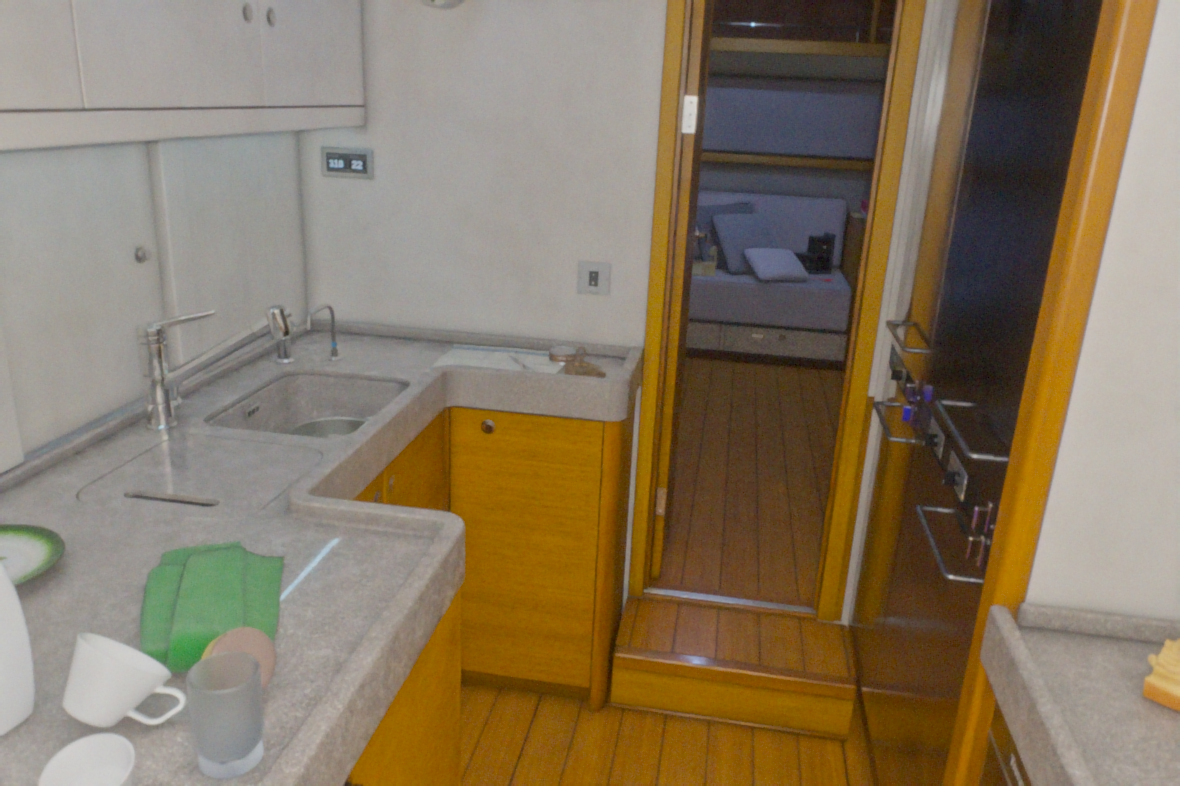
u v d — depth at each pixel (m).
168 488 1.569
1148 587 1.237
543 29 2.271
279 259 2.418
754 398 4.529
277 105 1.955
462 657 2.488
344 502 1.479
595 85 2.291
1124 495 1.204
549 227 2.420
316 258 2.558
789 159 5.435
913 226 2.190
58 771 0.860
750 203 5.510
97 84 1.411
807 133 5.383
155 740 0.975
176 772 0.932
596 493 2.270
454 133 2.387
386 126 2.411
